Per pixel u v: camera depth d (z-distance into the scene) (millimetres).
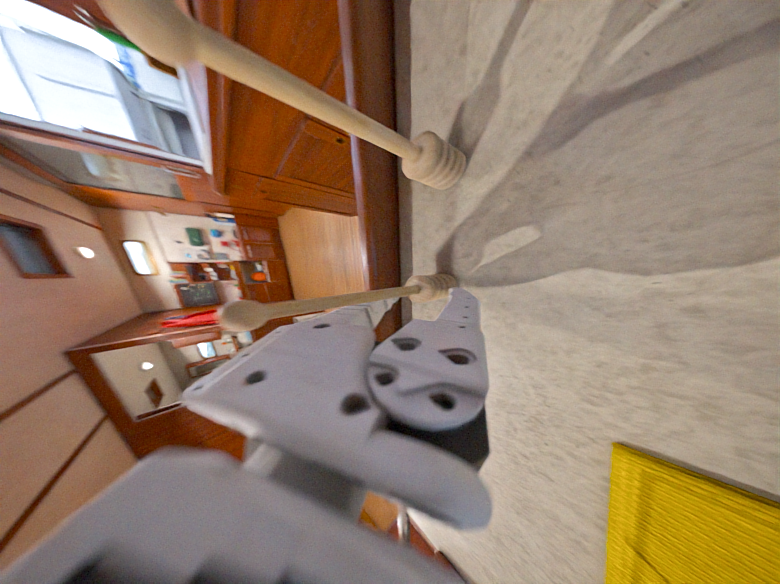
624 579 83
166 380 2844
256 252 3084
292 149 641
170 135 2399
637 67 53
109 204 2334
